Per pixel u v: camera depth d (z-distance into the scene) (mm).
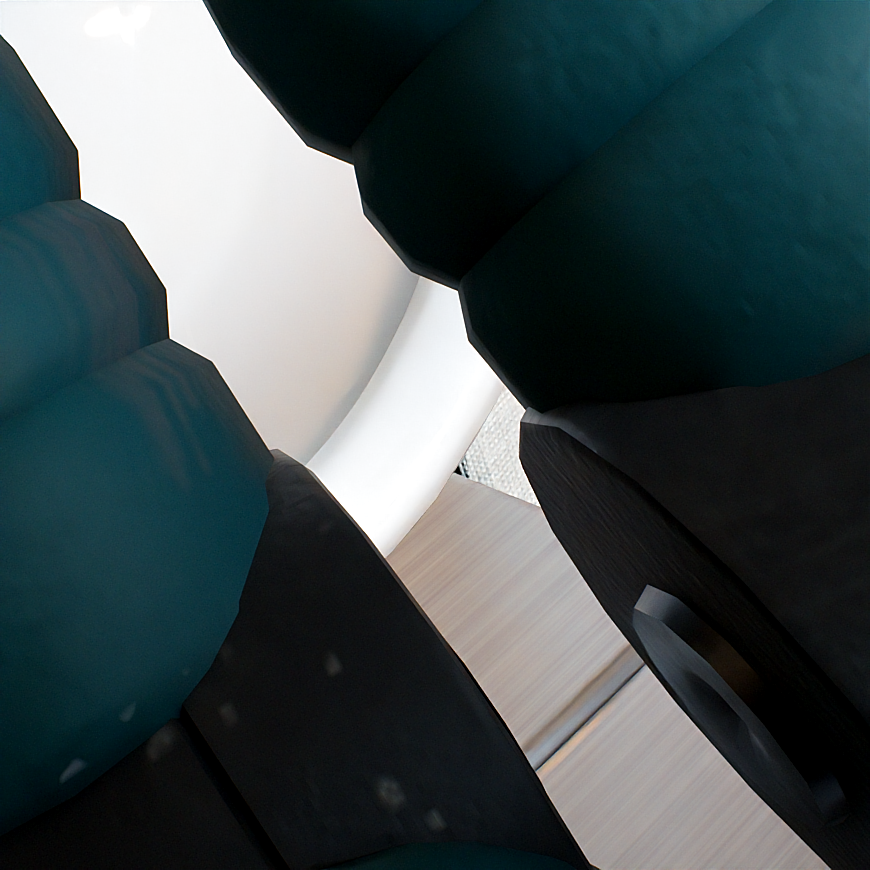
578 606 253
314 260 142
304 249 141
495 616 254
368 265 145
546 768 233
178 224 133
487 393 147
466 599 258
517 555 263
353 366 147
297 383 144
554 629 251
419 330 148
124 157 129
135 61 127
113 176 129
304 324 143
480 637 252
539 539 264
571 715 240
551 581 258
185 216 133
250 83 134
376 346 148
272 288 140
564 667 245
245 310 139
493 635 252
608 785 229
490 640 251
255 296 139
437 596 259
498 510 270
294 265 141
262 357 141
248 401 141
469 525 269
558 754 235
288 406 144
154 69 128
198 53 130
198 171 133
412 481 144
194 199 133
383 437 145
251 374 141
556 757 234
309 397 145
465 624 254
